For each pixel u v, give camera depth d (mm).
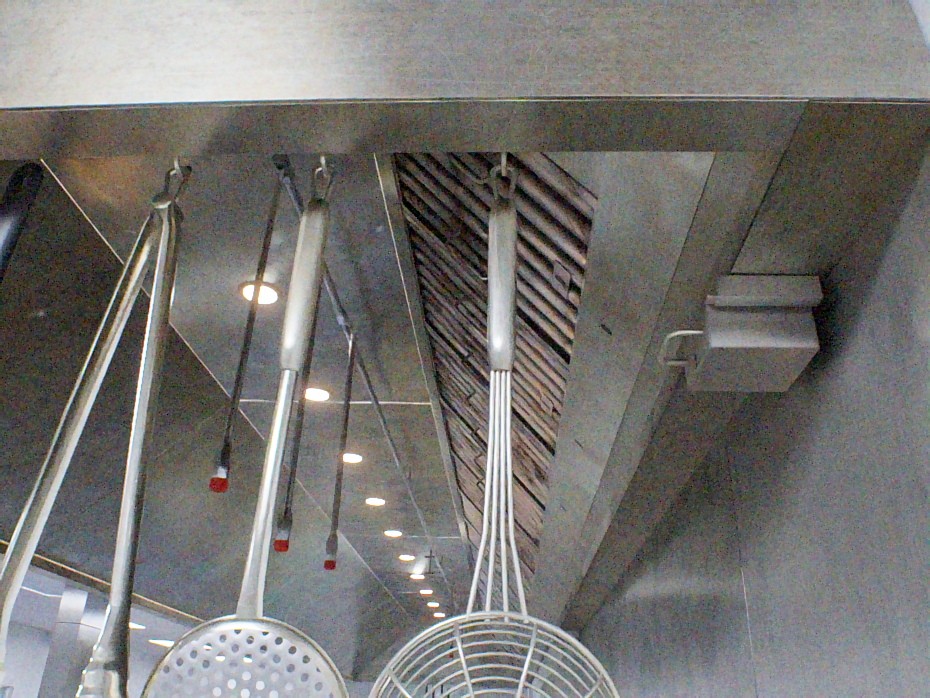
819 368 619
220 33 485
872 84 437
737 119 455
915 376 467
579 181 756
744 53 454
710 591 948
